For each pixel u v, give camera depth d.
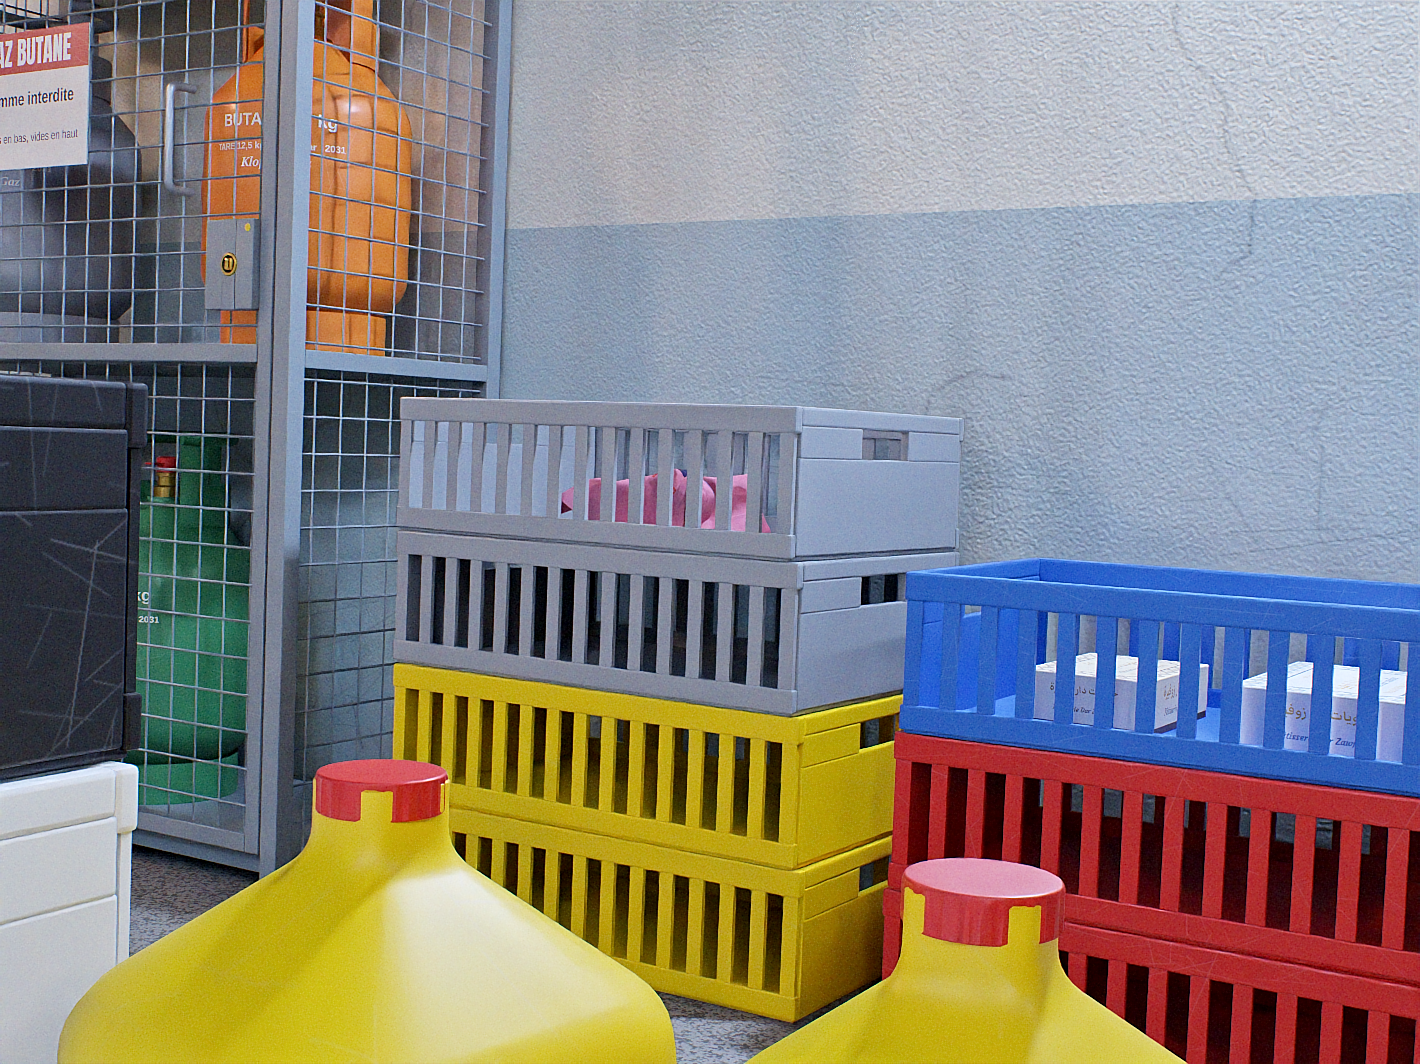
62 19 3.157
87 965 0.762
